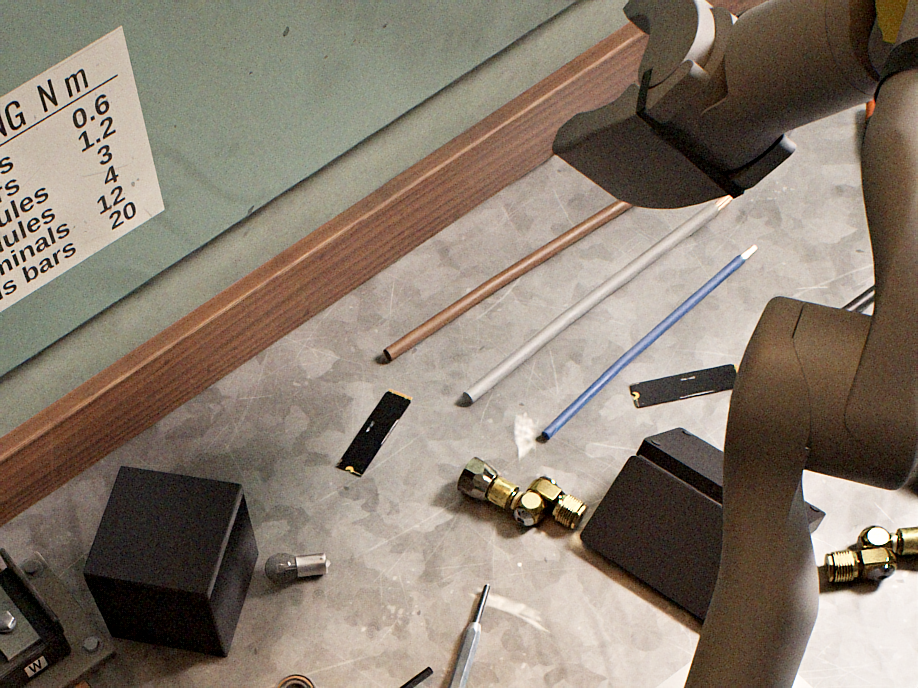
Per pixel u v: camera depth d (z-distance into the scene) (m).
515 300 1.151
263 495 1.105
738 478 0.610
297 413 1.134
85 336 1.073
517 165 1.188
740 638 0.639
